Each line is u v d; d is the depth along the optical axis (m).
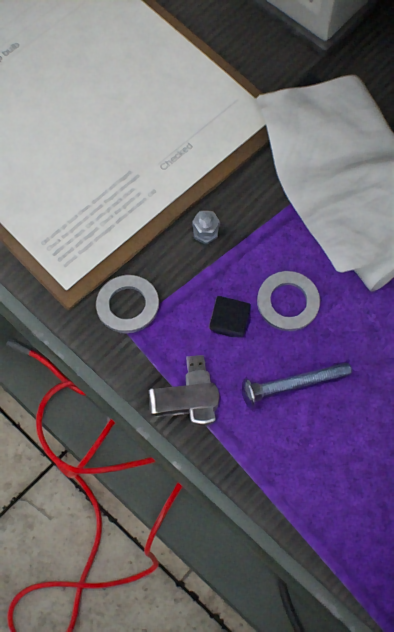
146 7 0.898
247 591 1.350
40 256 0.822
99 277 0.816
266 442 0.769
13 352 1.467
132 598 1.572
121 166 0.846
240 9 0.901
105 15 0.896
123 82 0.873
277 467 0.763
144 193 0.838
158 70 0.876
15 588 1.581
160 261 0.824
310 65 0.880
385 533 0.745
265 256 0.818
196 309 0.805
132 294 0.815
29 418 1.669
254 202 0.838
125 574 1.584
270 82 0.875
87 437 1.424
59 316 0.811
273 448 0.768
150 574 1.583
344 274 0.812
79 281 0.815
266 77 0.877
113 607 1.568
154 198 0.836
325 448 0.767
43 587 1.575
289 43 0.888
